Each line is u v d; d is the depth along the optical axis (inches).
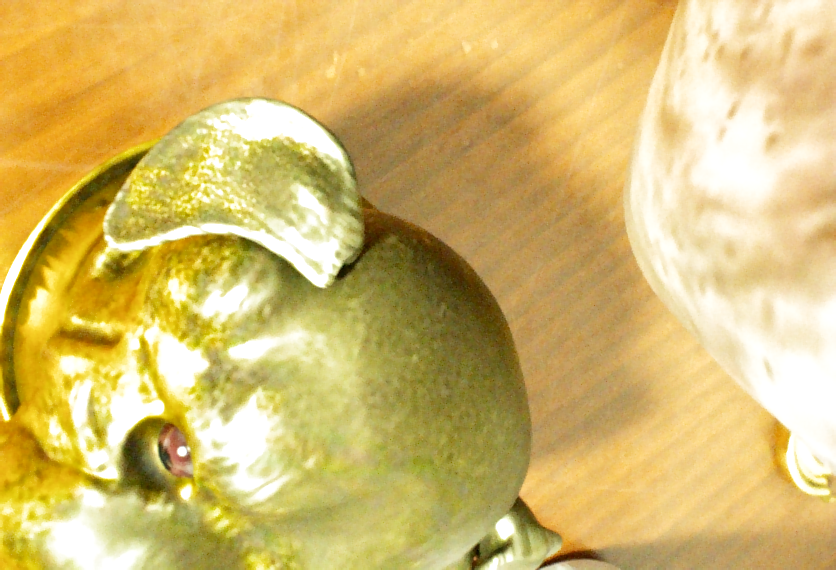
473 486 7.06
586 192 10.87
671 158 2.34
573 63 10.34
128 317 6.97
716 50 2.29
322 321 6.61
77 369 6.98
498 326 7.39
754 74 2.00
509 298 10.71
